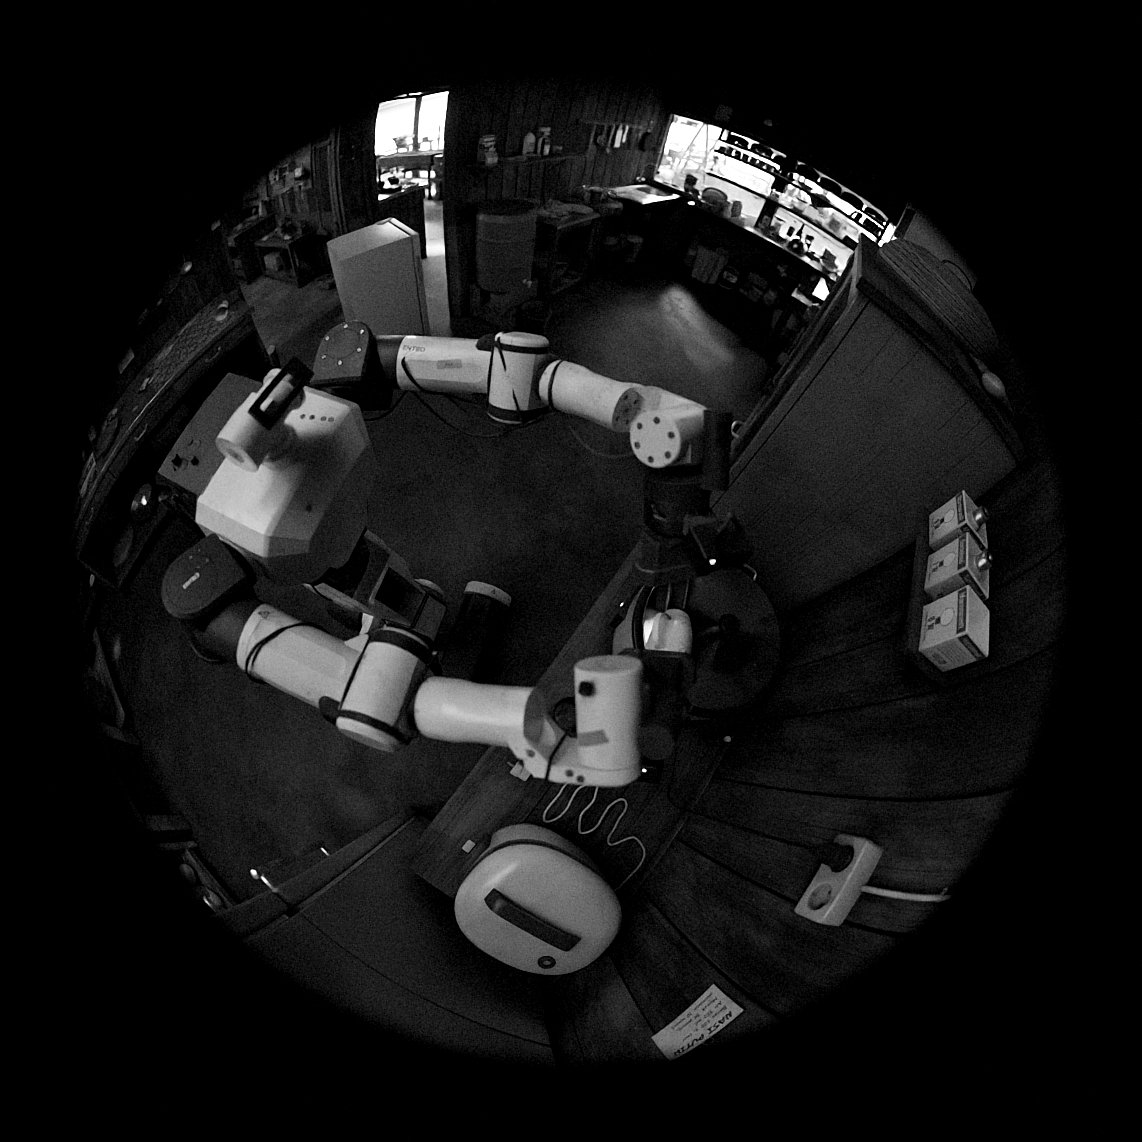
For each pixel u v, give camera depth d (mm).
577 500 2019
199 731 1288
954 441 438
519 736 365
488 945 508
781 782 624
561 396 517
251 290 2622
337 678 389
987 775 215
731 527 427
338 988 255
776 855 488
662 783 903
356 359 485
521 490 2000
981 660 329
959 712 327
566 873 591
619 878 797
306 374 354
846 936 237
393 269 1679
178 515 351
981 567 347
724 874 560
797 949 284
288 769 1341
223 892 876
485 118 1153
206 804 1148
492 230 1783
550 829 808
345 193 1615
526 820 834
